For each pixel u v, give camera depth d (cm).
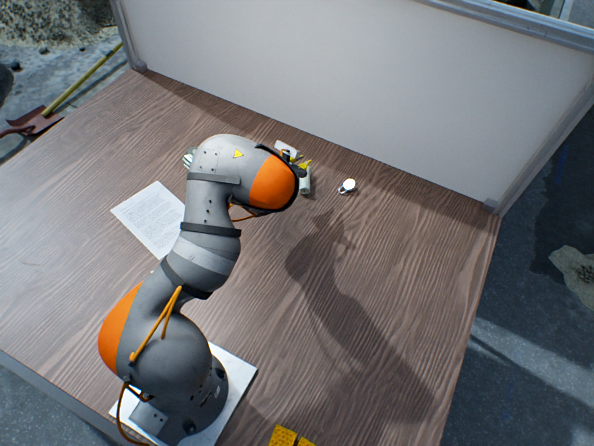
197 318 130.9
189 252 82.6
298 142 178.5
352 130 169.4
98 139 173.1
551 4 247.1
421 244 151.6
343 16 135.9
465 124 143.5
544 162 135.6
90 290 134.4
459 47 125.7
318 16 140.0
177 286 81.5
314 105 169.2
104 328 84.7
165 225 150.3
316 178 167.2
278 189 85.6
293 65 159.6
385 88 148.0
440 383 123.5
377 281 141.9
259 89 177.1
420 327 133.2
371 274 143.4
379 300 137.9
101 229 147.9
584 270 254.9
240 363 122.5
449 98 139.3
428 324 134.0
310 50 151.2
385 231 154.1
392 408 118.7
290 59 158.2
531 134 134.9
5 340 123.8
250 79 175.4
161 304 83.3
